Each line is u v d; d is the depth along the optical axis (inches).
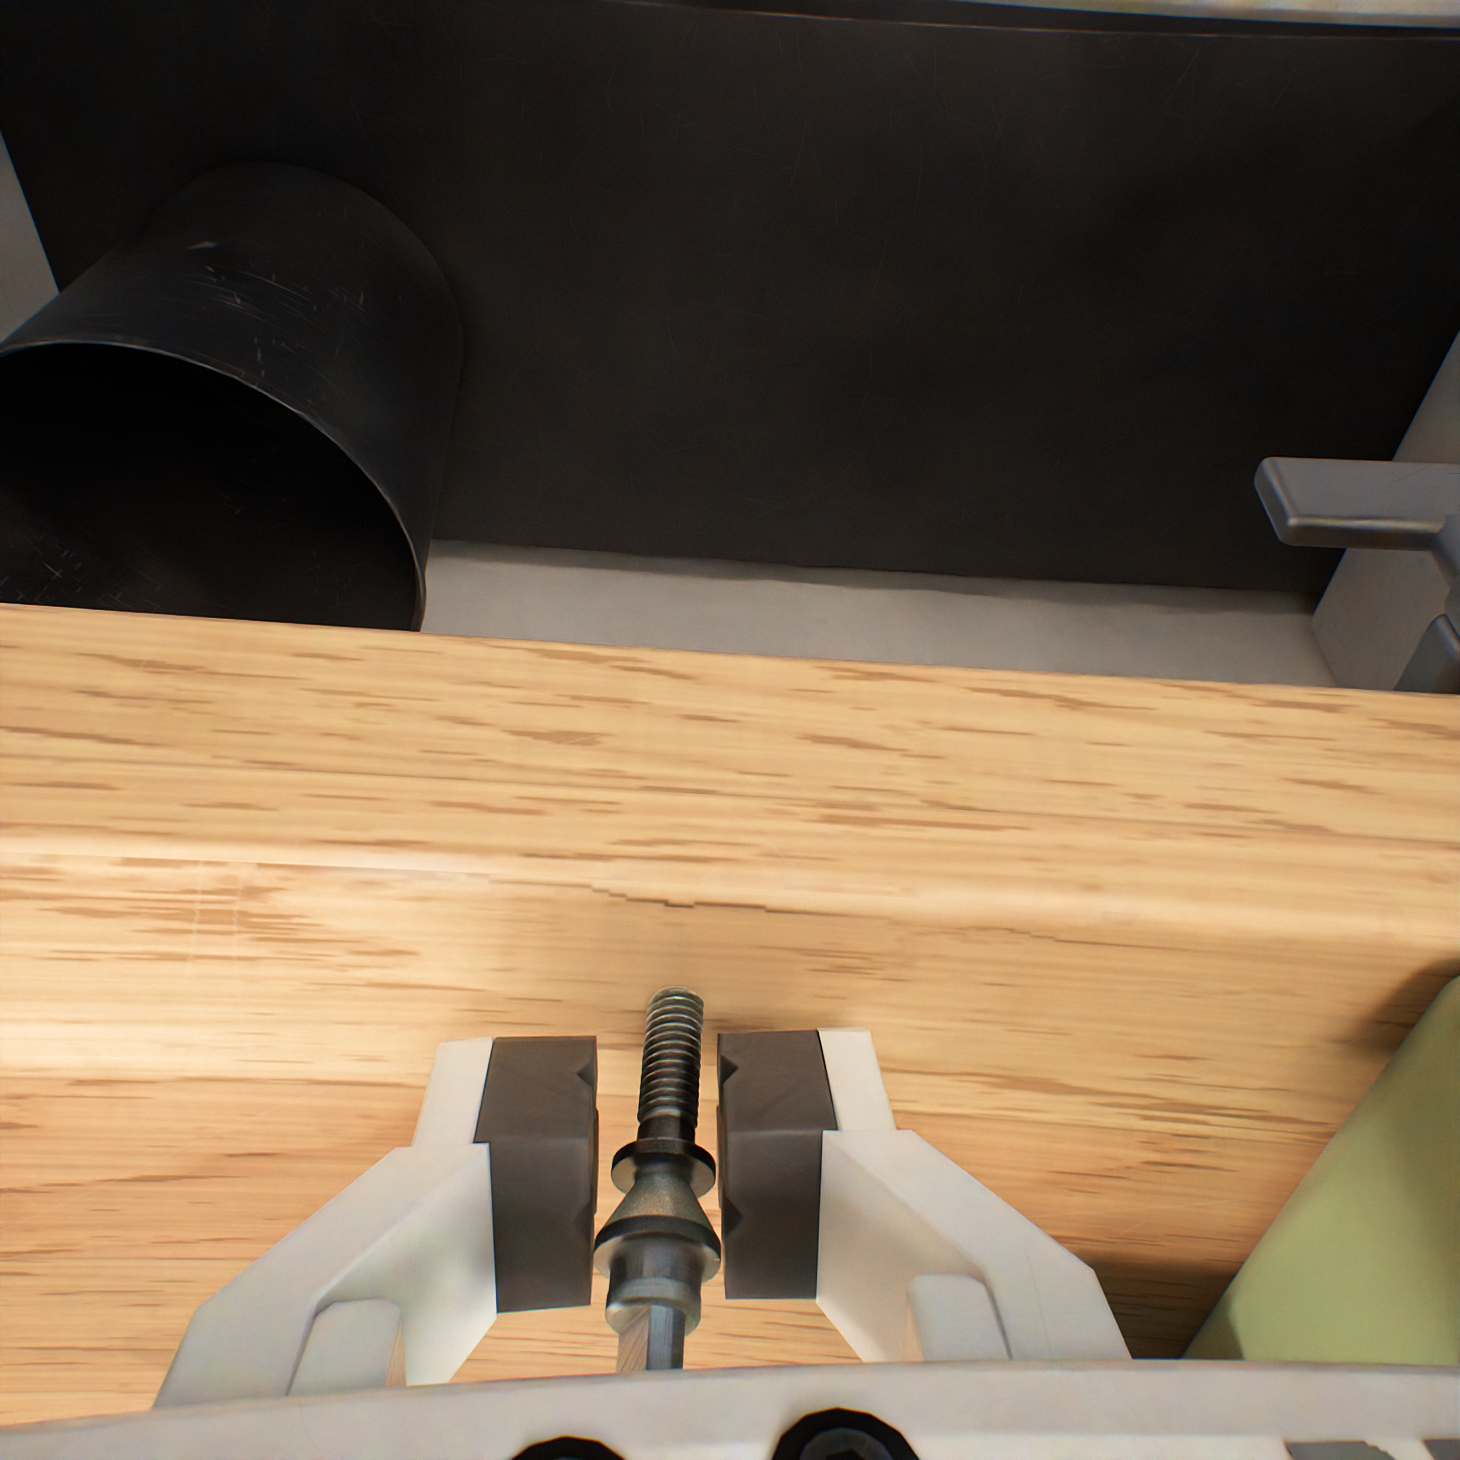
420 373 30.96
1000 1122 5.84
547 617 40.27
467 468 38.95
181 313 26.15
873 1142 4.33
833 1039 4.87
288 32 31.23
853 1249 4.36
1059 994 5.16
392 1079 5.72
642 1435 2.93
